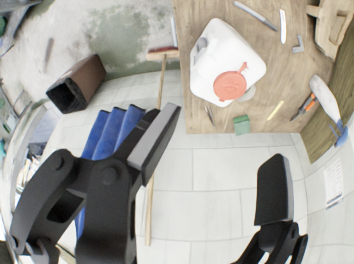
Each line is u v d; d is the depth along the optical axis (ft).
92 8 1.841
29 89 3.883
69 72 2.619
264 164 0.213
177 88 3.231
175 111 0.182
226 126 1.747
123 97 3.382
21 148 3.558
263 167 0.213
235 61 0.472
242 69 0.463
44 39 2.013
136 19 2.458
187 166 2.048
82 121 3.138
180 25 0.749
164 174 2.027
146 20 2.505
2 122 3.244
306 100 1.037
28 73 3.000
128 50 3.291
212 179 1.869
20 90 3.646
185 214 1.646
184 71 1.112
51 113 5.786
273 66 0.884
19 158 3.345
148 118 0.182
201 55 0.578
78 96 2.710
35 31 1.268
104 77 4.114
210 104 1.437
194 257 1.279
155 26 2.670
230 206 1.600
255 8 0.467
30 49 1.924
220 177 1.864
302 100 1.091
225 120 1.644
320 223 0.584
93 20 2.236
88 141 2.222
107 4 1.873
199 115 1.611
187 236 1.467
